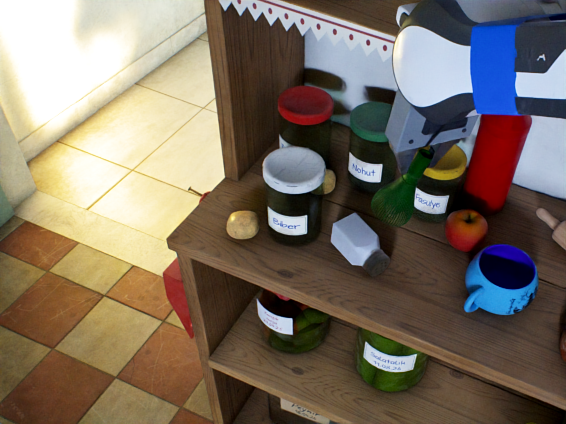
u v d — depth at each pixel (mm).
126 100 2425
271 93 1053
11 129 1864
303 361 1216
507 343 895
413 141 716
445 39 462
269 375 1186
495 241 1034
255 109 1019
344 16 764
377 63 1084
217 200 1018
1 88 1935
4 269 1819
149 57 2532
